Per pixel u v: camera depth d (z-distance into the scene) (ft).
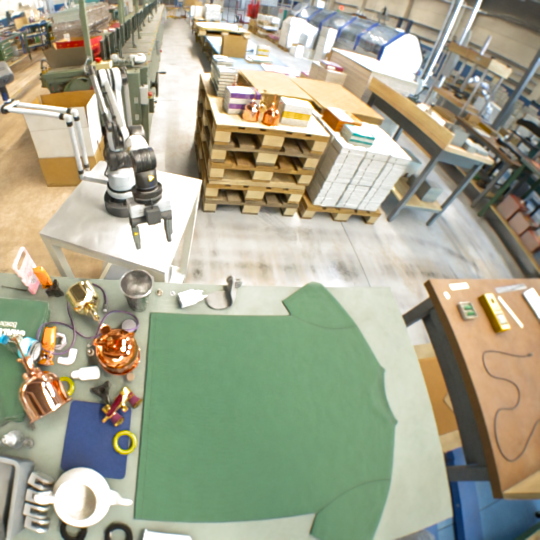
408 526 1.057
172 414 1.897
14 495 1.298
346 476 1.429
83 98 6.781
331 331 2.207
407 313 2.563
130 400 1.925
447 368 1.921
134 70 6.486
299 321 2.305
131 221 1.994
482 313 1.816
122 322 2.359
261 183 6.074
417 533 1.532
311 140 5.080
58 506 1.308
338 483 1.410
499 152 5.337
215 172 5.921
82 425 1.863
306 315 2.336
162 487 1.561
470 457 1.321
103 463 1.682
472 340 1.671
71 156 7.074
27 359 1.890
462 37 6.641
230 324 2.345
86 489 1.550
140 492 1.541
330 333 2.196
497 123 6.226
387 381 1.843
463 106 6.956
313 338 2.187
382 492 1.280
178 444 1.752
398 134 7.386
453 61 7.616
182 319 2.403
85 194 3.470
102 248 2.883
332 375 1.954
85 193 3.483
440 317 1.967
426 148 4.946
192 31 26.209
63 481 1.422
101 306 2.539
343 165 5.284
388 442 1.511
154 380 2.074
